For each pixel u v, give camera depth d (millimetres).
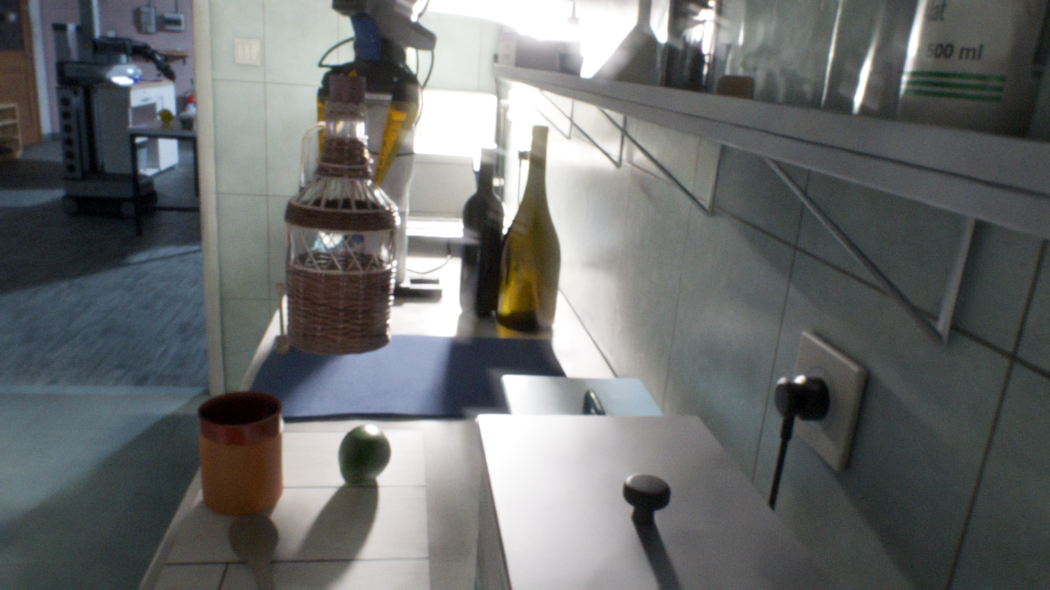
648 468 505
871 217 546
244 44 2589
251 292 2861
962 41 327
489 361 1188
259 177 2741
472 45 2711
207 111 2637
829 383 578
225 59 2609
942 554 465
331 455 879
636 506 431
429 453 905
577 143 1484
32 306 3740
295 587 660
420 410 1005
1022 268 411
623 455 520
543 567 398
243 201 2758
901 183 269
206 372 3153
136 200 5111
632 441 540
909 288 503
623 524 441
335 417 975
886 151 278
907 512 498
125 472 2391
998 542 421
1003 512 418
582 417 571
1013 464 413
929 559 476
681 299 913
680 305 916
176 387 2998
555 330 1354
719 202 811
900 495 506
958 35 328
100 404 2813
